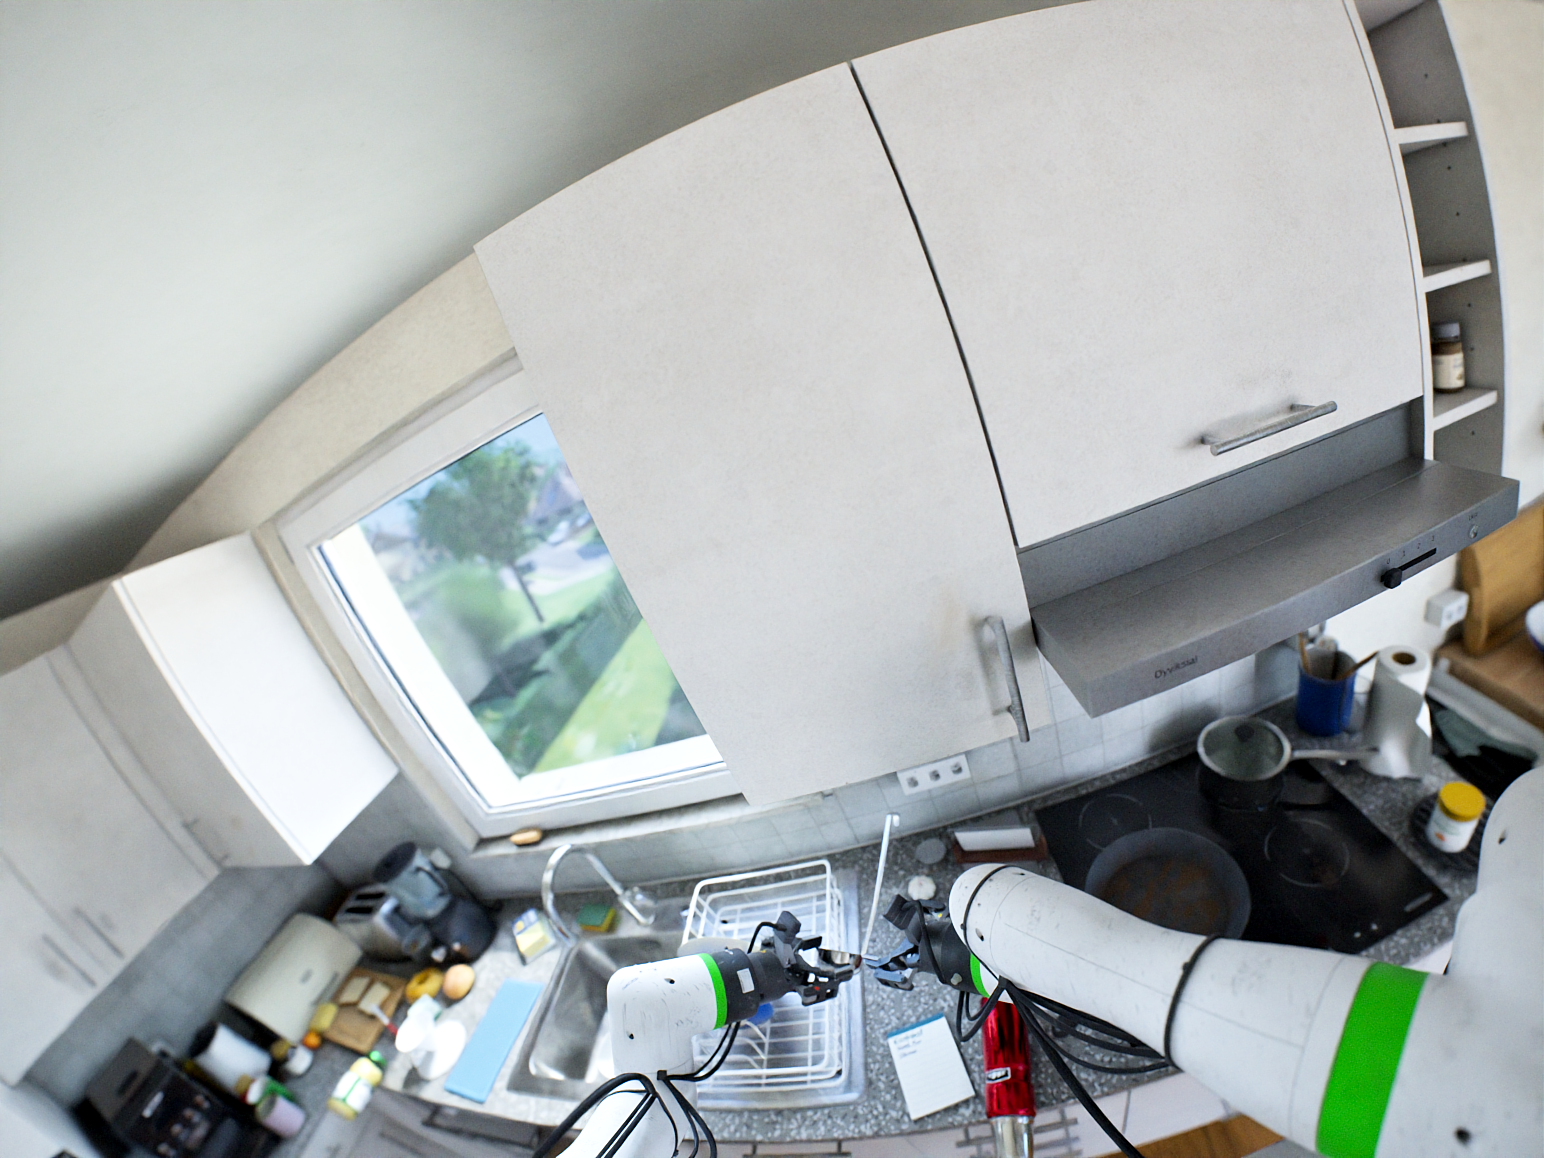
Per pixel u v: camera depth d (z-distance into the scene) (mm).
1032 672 553
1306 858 632
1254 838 718
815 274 430
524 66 407
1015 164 384
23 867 464
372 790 1064
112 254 283
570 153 606
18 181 150
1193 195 375
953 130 378
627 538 525
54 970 433
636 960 1104
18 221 174
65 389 368
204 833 877
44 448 411
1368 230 357
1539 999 88
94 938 545
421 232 610
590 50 426
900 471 486
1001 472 480
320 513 961
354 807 999
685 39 465
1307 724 834
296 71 264
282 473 903
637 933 1074
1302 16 287
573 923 1157
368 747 1101
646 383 471
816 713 584
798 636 551
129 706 740
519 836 1206
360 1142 731
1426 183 383
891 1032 696
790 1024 773
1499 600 779
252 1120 636
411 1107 902
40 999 376
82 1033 494
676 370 465
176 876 790
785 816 1107
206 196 316
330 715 1030
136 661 682
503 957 1092
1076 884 819
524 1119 672
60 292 263
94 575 907
